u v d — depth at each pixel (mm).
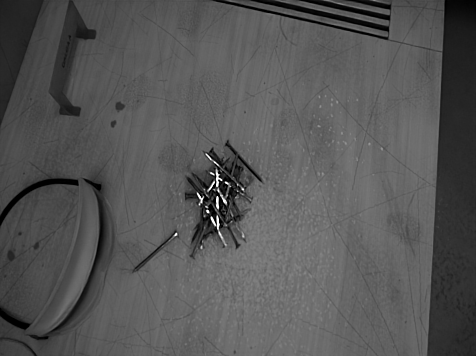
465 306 1355
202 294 504
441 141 1504
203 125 561
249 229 524
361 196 531
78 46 597
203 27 601
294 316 495
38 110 573
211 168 545
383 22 597
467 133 1510
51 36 603
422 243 514
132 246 521
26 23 587
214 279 509
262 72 580
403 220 522
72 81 583
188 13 607
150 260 516
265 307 499
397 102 564
